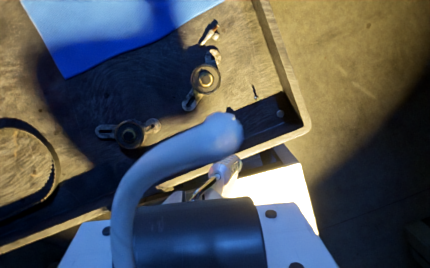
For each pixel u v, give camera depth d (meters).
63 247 1.558
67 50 0.586
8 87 0.605
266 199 0.761
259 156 1.115
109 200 0.610
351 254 1.549
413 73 1.345
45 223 0.640
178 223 0.127
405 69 1.342
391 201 1.482
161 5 0.566
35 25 0.576
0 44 0.586
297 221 0.156
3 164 0.641
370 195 1.476
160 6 0.567
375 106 1.380
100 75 0.598
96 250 0.144
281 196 0.759
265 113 0.611
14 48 0.588
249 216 0.129
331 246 1.540
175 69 0.593
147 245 0.121
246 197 0.142
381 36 1.312
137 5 0.567
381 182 1.461
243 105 0.608
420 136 1.409
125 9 0.569
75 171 0.643
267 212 0.162
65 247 1.558
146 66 0.593
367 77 1.352
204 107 0.609
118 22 0.574
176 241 0.122
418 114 1.386
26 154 0.636
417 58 1.330
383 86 1.360
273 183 0.751
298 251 0.135
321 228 1.518
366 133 1.408
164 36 0.578
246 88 0.600
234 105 0.608
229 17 0.571
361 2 1.282
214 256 0.120
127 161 0.637
